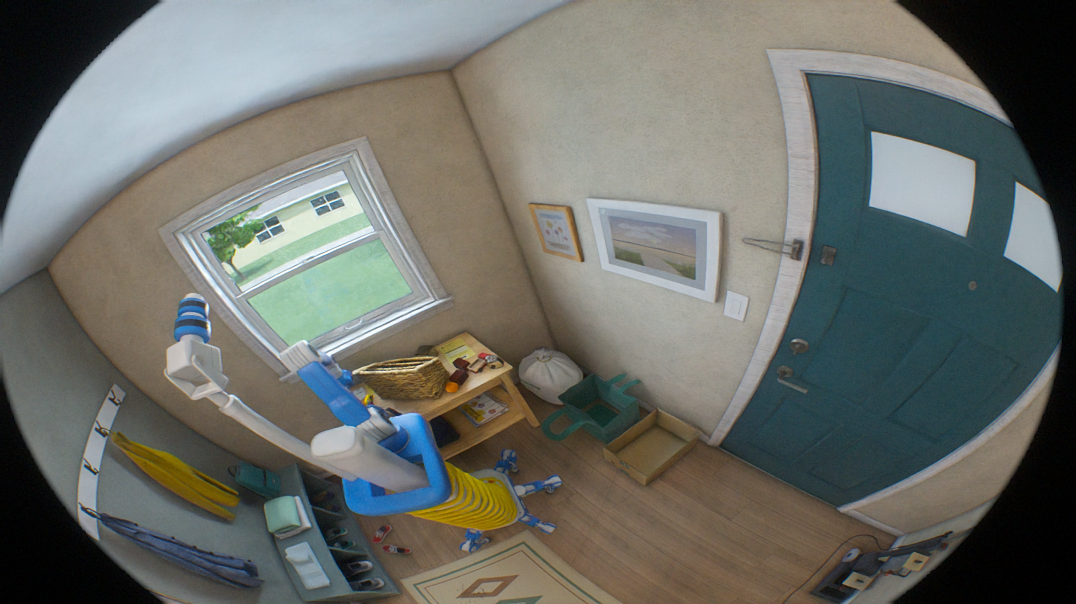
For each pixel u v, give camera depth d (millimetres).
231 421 1185
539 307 2097
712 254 837
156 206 665
